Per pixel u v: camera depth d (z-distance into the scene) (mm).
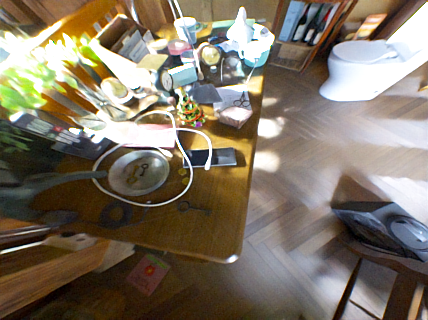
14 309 437
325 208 998
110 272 931
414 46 954
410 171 1061
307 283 834
